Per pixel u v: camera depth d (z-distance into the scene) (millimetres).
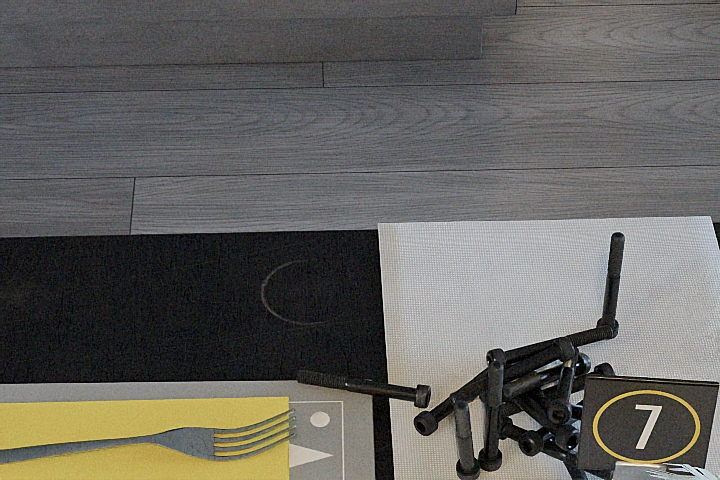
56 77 2567
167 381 1064
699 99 2533
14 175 2402
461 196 2373
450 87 2552
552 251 1150
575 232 1163
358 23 2556
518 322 1101
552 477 1008
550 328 1098
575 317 1105
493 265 1139
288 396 1049
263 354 1082
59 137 2464
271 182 2393
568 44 2632
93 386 1054
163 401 1041
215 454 1011
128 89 2546
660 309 1110
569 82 2562
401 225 1167
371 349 1085
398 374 1067
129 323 1101
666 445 856
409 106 2519
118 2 2470
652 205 2360
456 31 2571
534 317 1105
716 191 2382
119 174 2404
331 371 1071
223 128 2480
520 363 1027
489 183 2393
